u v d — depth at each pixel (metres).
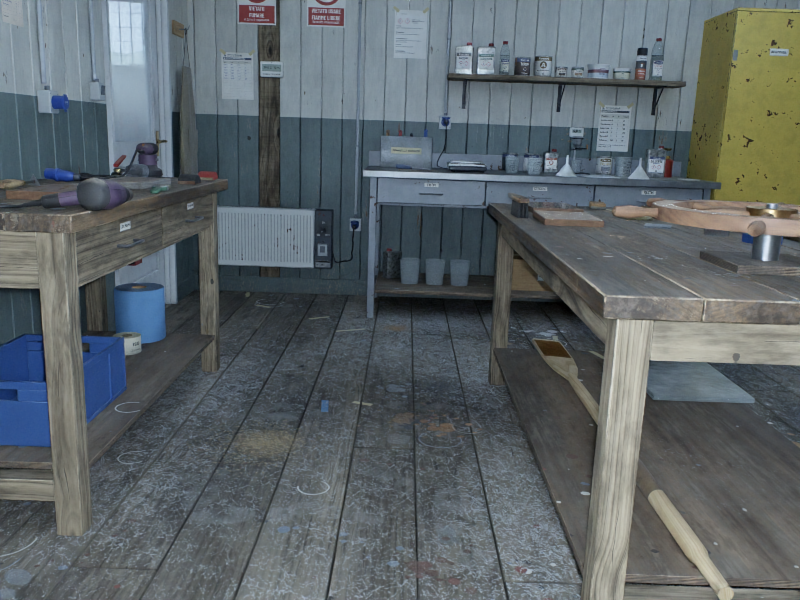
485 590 1.841
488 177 4.331
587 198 4.396
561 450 2.251
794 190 4.535
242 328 4.218
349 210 5.075
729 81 4.400
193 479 2.370
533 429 2.408
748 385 3.519
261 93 4.912
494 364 3.366
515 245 2.816
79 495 1.992
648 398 2.744
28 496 1.997
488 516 2.205
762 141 4.473
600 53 4.846
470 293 4.526
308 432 2.779
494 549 2.027
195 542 2.008
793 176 4.517
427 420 2.934
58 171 2.837
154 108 4.404
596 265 1.698
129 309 3.172
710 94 4.661
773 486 2.060
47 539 1.998
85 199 1.881
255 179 5.033
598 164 4.837
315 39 4.837
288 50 4.852
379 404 3.095
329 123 4.951
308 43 4.842
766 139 4.471
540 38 4.828
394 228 5.100
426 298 5.184
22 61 2.784
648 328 1.420
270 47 4.849
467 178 4.333
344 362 3.654
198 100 4.924
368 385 3.327
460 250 5.133
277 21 4.814
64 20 3.109
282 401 3.089
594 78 4.669
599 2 4.779
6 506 2.162
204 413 2.928
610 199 4.396
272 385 3.281
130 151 4.047
